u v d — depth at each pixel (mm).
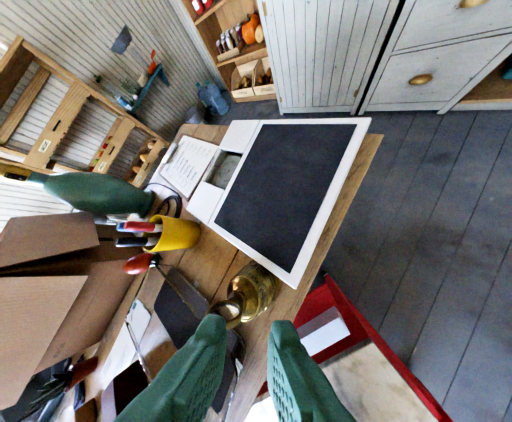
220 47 1342
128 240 202
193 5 1101
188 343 64
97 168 1179
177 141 514
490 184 631
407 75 714
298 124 213
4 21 863
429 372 563
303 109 1207
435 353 569
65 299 251
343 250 821
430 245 663
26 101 1002
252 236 193
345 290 763
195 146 435
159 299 305
